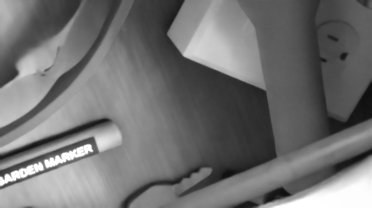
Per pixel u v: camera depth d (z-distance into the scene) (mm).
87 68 541
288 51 543
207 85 618
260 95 631
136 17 588
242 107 631
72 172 617
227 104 627
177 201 73
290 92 558
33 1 567
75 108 600
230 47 570
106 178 625
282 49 543
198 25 564
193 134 629
